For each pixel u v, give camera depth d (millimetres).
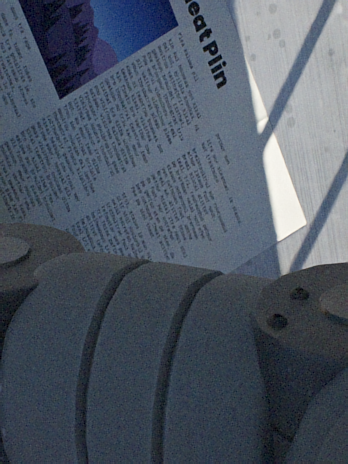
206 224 674
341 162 680
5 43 629
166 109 653
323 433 123
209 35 647
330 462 119
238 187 672
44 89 638
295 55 660
